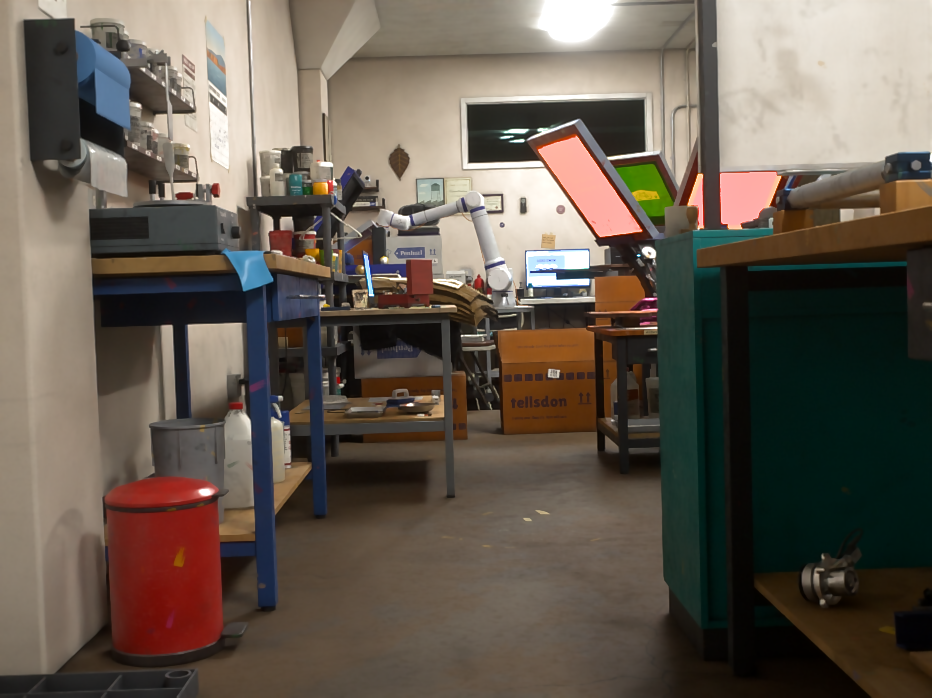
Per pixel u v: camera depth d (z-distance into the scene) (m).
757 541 2.352
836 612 1.988
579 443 5.827
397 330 6.081
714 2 2.288
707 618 2.346
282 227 7.105
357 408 4.670
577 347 6.298
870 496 2.351
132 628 2.437
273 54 6.958
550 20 9.052
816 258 1.791
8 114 2.274
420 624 2.685
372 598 2.932
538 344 6.301
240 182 5.678
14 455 2.307
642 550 3.378
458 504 4.221
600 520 3.842
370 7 8.311
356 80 10.240
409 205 9.575
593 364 6.281
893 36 2.325
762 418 2.340
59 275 2.489
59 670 2.427
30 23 2.322
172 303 3.037
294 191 5.590
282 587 3.074
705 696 2.151
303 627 2.690
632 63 10.272
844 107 2.331
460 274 10.148
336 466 5.288
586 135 4.750
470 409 7.701
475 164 10.279
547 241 10.334
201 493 2.478
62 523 2.457
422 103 10.259
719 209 2.308
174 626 2.436
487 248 8.138
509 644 2.509
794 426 2.342
